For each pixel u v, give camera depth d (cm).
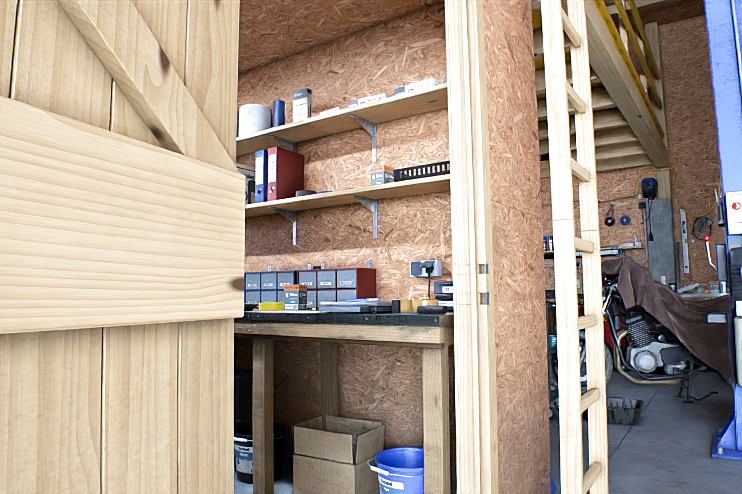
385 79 281.5
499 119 201.5
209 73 80.1
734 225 288.1
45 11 55.0
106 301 57.3
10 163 47.9
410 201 267.6
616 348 447.8
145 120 67.3
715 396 443.2
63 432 55.0
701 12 624.4
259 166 297.3
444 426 190.2
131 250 60.9
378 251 276.7
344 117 270.5
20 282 48.3
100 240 56.9
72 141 54.1
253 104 310.8
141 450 64.7
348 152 292.6
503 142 203.4
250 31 291.8
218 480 77.6
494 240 189.3
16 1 51.9
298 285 266.2
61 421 54.9
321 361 285.1
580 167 194.4
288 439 303.8
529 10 245.0
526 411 207.1
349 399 281.0
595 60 336.7
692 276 621.6
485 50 194.4
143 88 64.3
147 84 64.9
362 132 287.9
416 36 272.1
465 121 186.1
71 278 53.4
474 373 176.6
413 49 272.6
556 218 174.1
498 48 206.2
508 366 193.6
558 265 172.7
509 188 205.6
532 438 211.4
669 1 580.1
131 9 62.8
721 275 304.5
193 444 73.2
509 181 206.1
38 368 52.9
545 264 724.8
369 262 279.0
